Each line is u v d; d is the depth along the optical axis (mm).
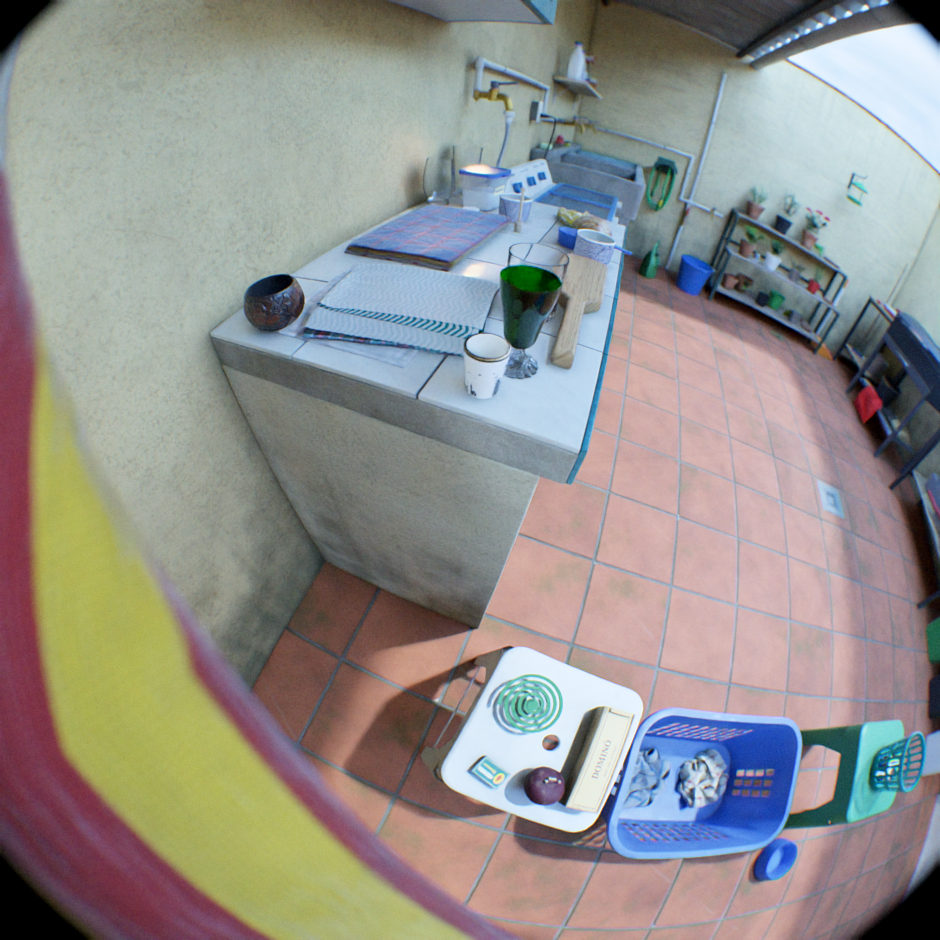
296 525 911
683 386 1861
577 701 563
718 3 715
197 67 208
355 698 884
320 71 379
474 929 56
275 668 900
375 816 672
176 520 512
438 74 644
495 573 682
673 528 1307
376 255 633
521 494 470
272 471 752
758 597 1127
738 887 421
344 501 700
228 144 335
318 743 785
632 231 2891
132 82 149
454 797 731
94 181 192
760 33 795
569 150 2057
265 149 397
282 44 283
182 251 365
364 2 324
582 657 1006
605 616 1090
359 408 464
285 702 843
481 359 361
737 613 1091
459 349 451
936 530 1076
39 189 130
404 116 641
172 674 52
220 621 678
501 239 734
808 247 2051
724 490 1439
